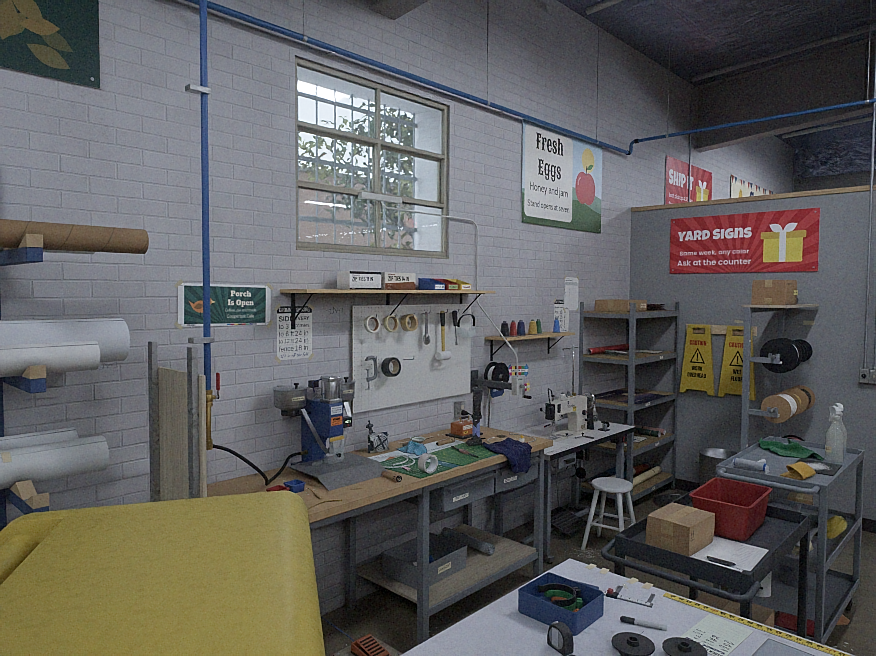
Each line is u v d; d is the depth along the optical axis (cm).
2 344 202.5
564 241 519.9
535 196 485.1
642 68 610.7
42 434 233.0
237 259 306.2
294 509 148.8
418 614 317.6
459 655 165.5
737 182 811.7
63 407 253.0
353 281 338.1
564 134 511.8
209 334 229.7
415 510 402.8
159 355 280.3
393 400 382.0
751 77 674.0
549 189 498.8
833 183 968.4
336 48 335.2
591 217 547.8
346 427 319.4
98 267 260.7
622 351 544.7
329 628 337.9
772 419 448.0
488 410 447.4
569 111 518.4
